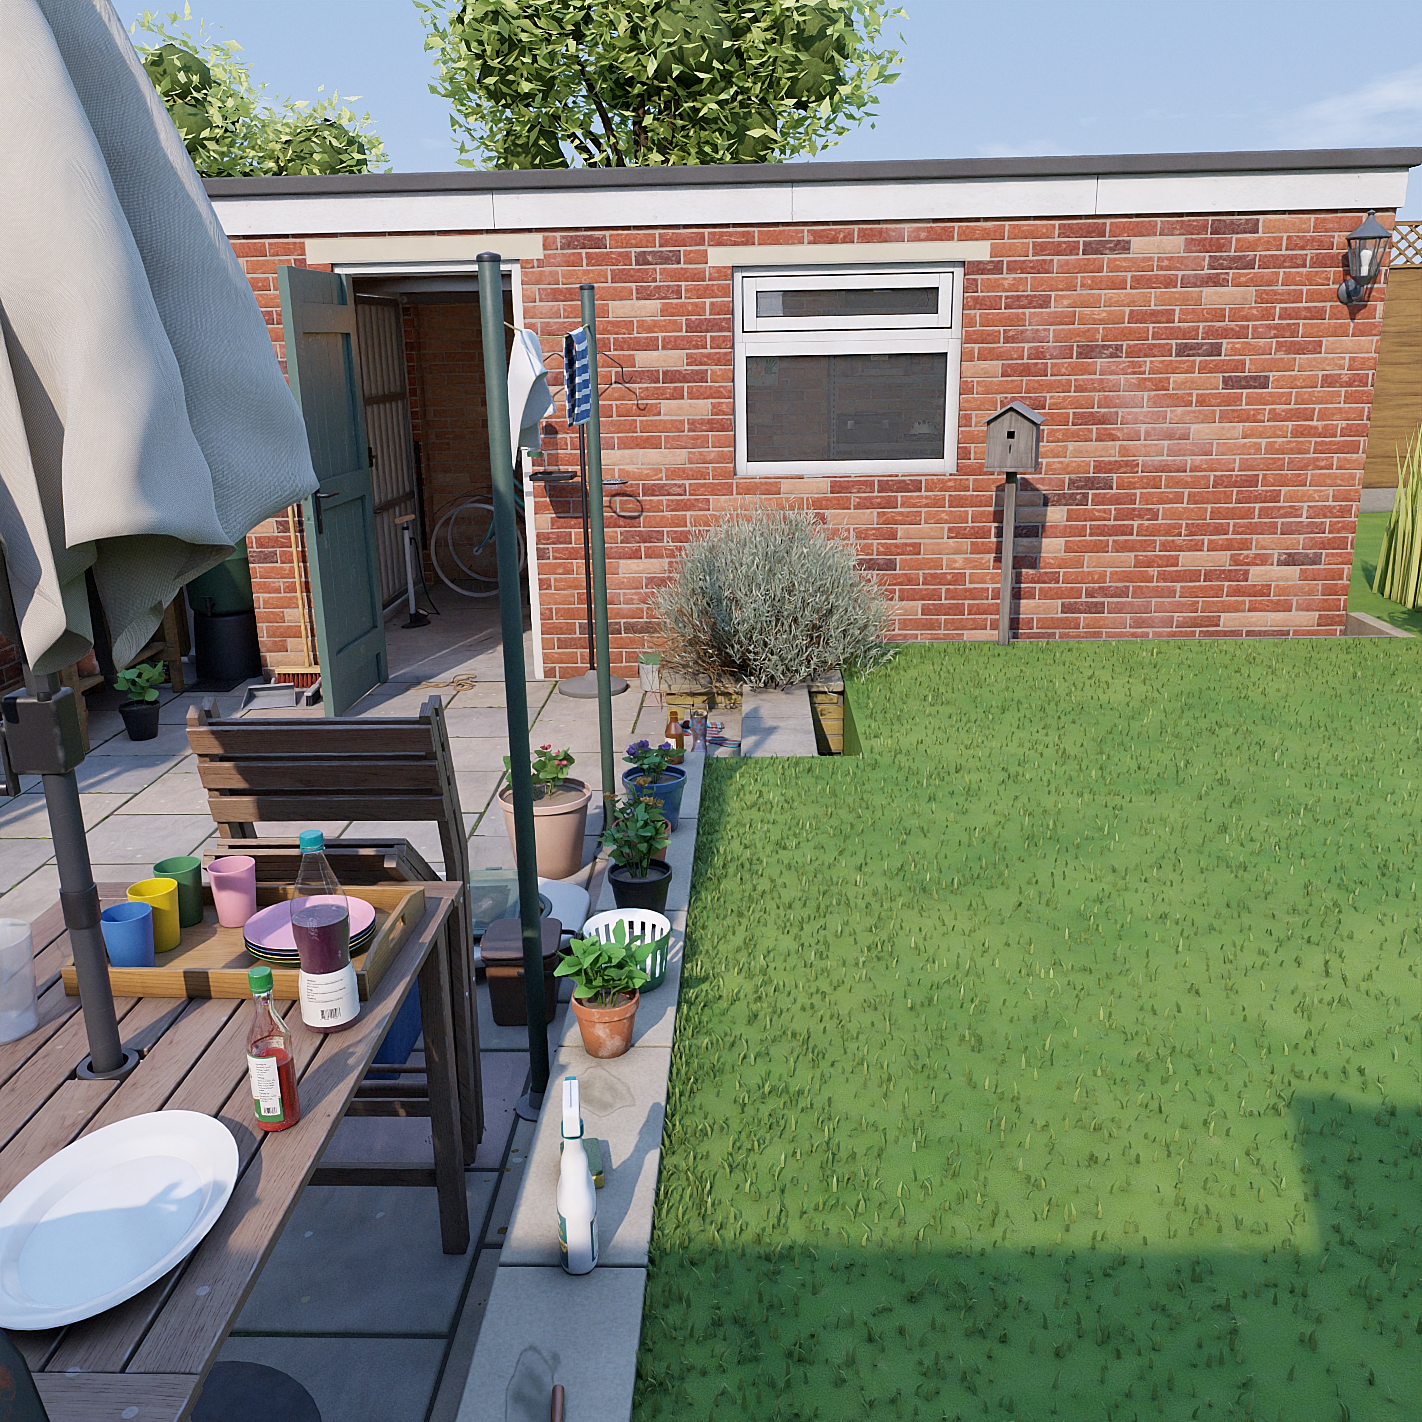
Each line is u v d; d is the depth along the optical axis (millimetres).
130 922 1891
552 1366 1716
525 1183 2090
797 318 5923
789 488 6116
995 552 6166
